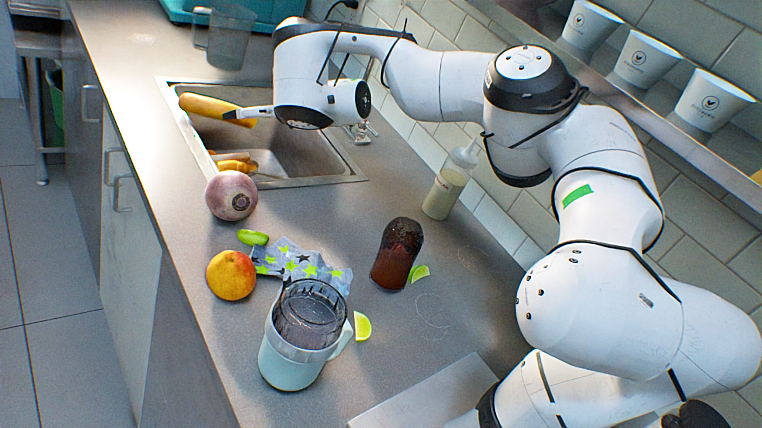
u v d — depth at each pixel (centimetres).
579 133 59.9
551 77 59.9
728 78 76.4
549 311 43.7
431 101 74.4
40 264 168.8
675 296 45.3
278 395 66.8
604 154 56.2
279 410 65.3
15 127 212.8
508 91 61.0
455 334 87.7
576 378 53.5
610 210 51.2
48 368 144.7
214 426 77.1
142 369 117.3
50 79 182.7
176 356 90.5
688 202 82.8
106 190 126.5
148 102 106.3
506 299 100.4
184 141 100.7
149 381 112.5
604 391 51.8
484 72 71.5
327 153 120.8
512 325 95.1
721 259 80.0
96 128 127.1
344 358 75.2
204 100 105.9
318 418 66.4
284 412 65.3
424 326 86.4
